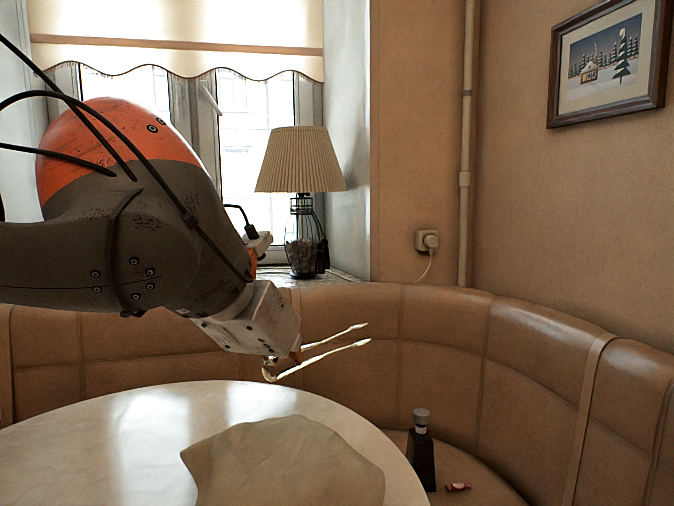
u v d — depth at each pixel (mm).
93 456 686
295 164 1338
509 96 1247
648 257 834
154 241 299
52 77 1507
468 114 1370
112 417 802
